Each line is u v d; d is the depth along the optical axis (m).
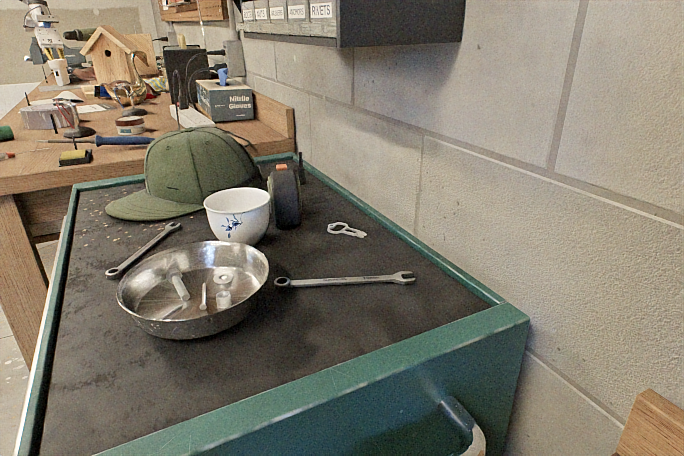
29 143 1.025
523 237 0.460
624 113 0.341
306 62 0.886
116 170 0.887
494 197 0.486
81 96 1.672
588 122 0.369
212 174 0.699
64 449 0.312
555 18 0.377
